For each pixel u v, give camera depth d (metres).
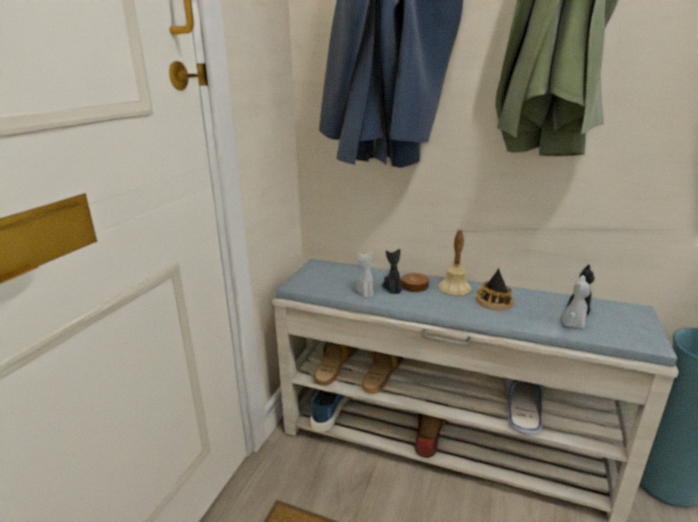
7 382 0.630
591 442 1.074
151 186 0.831
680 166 1.027
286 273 1.384
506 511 1.142
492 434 1.376
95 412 0.779
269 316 1.318
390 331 1.121
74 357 0.726
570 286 1.211
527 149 1.096
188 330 0.976
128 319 0.821
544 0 0.882
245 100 1.067
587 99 0.919
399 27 1.066
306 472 1.257
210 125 0.961
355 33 1.000
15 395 0.643
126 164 0.772
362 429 1.401
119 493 0.856
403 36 1.014
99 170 0.724
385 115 1.191
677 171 1.032
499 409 1.178
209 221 1.003
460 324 1.042
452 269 1.162
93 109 0.697
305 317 1.196
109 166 0.740
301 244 1.456
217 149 0.982
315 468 1.269
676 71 0.966
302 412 1.437
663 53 0.963
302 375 1.315
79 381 0.740
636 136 1.034
